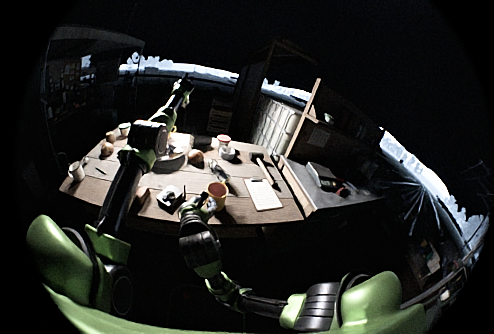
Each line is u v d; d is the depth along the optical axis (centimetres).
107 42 129.8
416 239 129.0
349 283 13.4
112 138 62.7
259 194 74.2
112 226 14.6
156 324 34.0
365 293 8.8
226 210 59.5
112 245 12.0
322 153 122.1
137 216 40.6
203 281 81.8
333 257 129.6
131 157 23.4
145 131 27.8
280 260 117.9
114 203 16.9
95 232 10.9
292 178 101.1
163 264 80.0
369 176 140.4
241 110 274.5
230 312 52.1
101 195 36.5
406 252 132.0
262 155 102.1
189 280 78.0
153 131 28.6
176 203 53.0
